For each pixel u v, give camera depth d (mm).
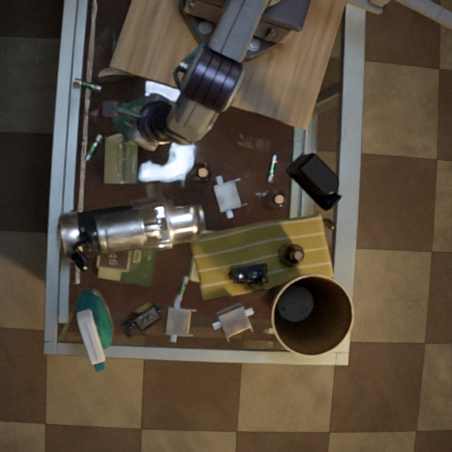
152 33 1541
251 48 1515
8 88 2453
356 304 2595
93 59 2017
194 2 1375
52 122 2472
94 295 1457
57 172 1552
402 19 2585
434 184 2612
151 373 2529
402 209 2602
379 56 2580
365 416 2611
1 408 2480
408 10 2586
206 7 1385
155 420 2535
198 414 2549
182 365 2539
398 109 2592
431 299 2623
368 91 2579
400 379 2620
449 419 2645
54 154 1551
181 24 1546
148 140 1305
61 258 1580
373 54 2577
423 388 2630
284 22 1352
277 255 1593
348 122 1612
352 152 1615
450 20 1294
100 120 1530
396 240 2603
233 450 2565
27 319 2482
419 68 2596
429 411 2636
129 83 1760
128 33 1536
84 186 2025
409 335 2619
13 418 2485
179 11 1545
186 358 1591
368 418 2612
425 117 2603
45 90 2466
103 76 1733
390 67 2584
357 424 2608
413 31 2590
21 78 2457
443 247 2622
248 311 1576
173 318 1548
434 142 2609
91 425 2513
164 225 1426
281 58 1570
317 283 1543
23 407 2488
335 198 1580
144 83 2033
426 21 2594
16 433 2487
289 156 2080
